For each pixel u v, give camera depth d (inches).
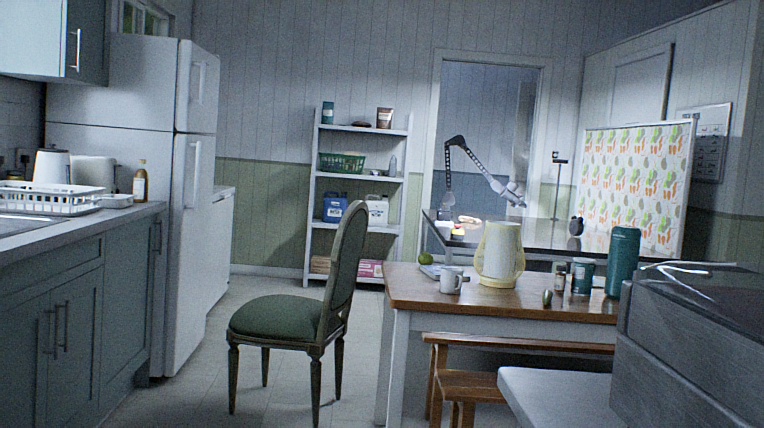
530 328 92.06
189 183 130.14
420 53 233.83
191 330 141.91
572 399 38.98
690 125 142.38
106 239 99.47
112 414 114.45
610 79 211.09
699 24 158.05
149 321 125.31
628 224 172.18
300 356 153.37
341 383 128.89
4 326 71.14
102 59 118.97
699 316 27.75
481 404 132.92
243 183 235.85
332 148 235.90
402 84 234.66
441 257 299.25
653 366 31.43
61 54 103.15
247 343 114.54
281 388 132.73
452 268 97.94
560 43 235.49
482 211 298.15
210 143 146.51
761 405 23.29
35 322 79.00
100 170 116.49
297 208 237.52
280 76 232.65
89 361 97.25
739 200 138.76
